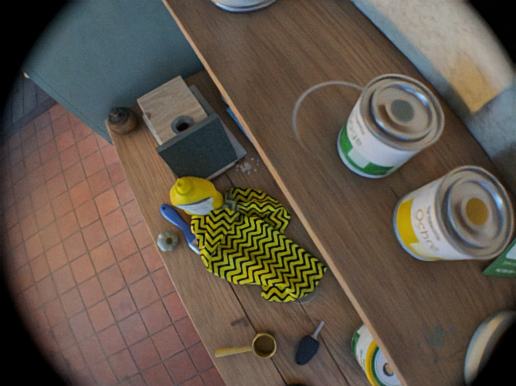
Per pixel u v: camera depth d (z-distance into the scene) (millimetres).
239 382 521
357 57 292
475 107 246
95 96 633
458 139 263
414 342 208
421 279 223
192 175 596
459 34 217
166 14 546
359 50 295
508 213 171
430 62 269
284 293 565
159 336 1308
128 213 1496
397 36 290
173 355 1284
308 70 286
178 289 576
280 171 252
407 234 215
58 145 1625
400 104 194
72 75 540
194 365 1270
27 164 1589
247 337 548
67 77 536
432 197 180
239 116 271
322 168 253
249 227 595
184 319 1336
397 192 246
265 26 305
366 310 216
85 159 1594
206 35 301
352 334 549
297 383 519
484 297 217
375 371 424
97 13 450
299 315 562
